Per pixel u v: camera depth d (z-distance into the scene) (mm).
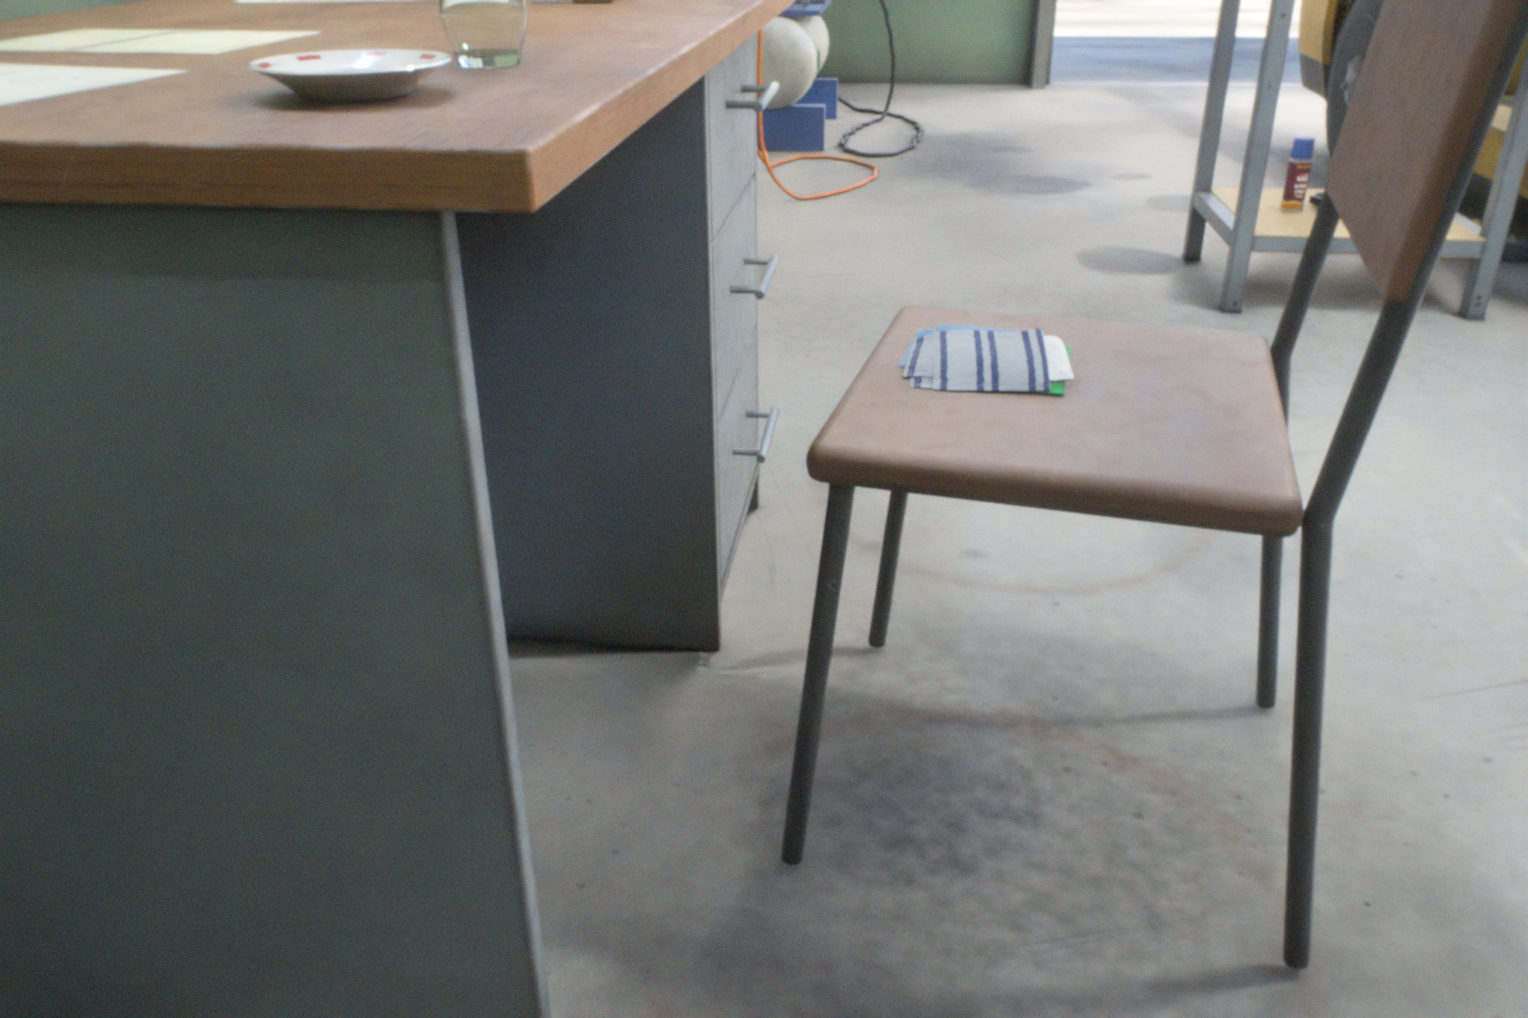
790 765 1324
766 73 4372
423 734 682
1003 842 1214
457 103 619
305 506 623
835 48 6158
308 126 559
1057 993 1046
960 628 1570
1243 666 1489
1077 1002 1038
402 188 522
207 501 629
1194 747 1348
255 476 619
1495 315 2724
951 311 1293
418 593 640
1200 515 905
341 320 574
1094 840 1216
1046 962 1077
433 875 731
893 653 1519
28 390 611
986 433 998
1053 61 6974
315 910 756
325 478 614
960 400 1064
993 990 1050
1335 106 4023
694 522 1446
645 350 1355
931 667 1491
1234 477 920
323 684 674
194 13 1131
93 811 739
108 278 579
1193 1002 1037
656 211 1283
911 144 4564
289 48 856
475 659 655
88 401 610
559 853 1204
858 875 1174
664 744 1358
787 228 3480
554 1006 1037
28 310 591
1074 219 3558
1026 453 961
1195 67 6691
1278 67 2512
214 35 933
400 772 697
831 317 2739
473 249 1325
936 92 5894
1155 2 10810
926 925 1116
